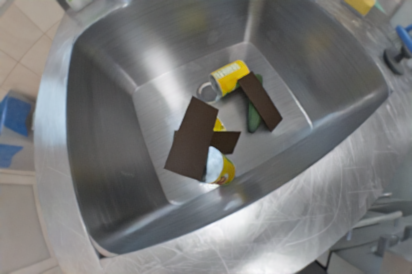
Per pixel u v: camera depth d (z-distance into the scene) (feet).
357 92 0.720
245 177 0.994
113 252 0.360
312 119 1.307
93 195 0.493
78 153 0.508
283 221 0.366
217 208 0.508
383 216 0.679
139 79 1.438
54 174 0.424
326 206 0.366
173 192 1.236
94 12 0.731
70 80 0.580
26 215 2.044
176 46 1.293
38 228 2.239
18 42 0.778
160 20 0.964
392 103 0.443
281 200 0.382
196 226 0.395
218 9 1.086
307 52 0.979
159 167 1.297
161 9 0.879
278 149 1.295
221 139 1.138
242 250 0.350
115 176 0.710
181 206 1.085
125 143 0.986
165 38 1.150
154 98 1.483
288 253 0.337
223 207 0.482
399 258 0.194
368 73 0.587
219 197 0.722
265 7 1.085
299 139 1.308
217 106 1.426
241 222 0.373
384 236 0.426
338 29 0.627
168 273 0.334
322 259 0.629
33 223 2.155
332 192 0.375
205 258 0.348
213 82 1.345
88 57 0.816
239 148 1.313
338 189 0.376
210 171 0.913
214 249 0.354
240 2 1.084
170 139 1.361
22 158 1.342
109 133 0.829
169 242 0.363
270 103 1.313
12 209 1.669
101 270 0.327
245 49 1.608
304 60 1.055
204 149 0.951
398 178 2.678
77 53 0.686
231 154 1.303
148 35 1.037
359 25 0.596
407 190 2.513
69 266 0.319
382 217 0.675
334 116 0.988
